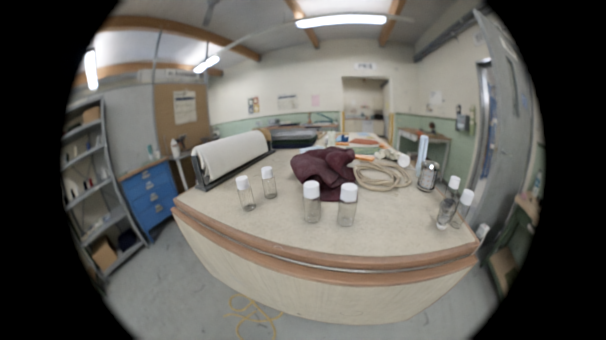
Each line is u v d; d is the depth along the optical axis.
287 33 2.386
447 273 0.101
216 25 1.480
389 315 0.178
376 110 6.591
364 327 0.391
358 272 0.177
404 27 1.511
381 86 5.831
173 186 1.285
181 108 1.598
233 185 0.462
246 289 0.321
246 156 0.599
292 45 3.037
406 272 0.147
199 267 0.811
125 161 0.768
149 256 0.657
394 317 0.180
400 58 2.352
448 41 0.839
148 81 1.932
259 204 0.352
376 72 2.716
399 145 3.104
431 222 0.206
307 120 3.663
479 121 0.775
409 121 2.826
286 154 0.813
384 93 5.794
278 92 3.635
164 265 0.665
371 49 2.528
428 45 1.391
